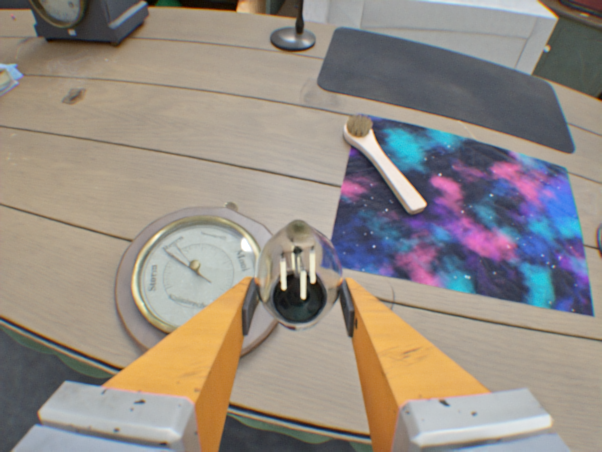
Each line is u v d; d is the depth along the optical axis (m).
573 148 0.598
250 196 0.502
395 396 0.073
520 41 1.027
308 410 0.361
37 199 0.485
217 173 0.521
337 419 0.357
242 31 0.735
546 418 0.055
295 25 0.684
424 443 0.055
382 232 0.479
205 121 0.578
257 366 0.384
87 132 0.560
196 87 0.625
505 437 0.055
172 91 0.618
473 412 0.059
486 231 0.487
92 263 0.437
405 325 0.110
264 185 0.513
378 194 0.512
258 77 0.645
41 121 0.576
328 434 0.355
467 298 0.434
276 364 0.386
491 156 0.567
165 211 0.483
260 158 0.539
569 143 0.604
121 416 0.057
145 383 0.075
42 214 0.472
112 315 0.403
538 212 0.510
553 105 0.666
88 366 0.439
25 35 0.755
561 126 0.630
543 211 0.512
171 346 0.094
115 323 0.398
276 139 0.561
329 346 0.399
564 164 0.575
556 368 0.385
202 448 0.073
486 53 1.059
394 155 0.553
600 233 0.498
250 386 0.372
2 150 0.537
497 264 0.460
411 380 0.079
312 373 0.382
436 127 0.597
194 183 0.510
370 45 0.720
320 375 0.381
